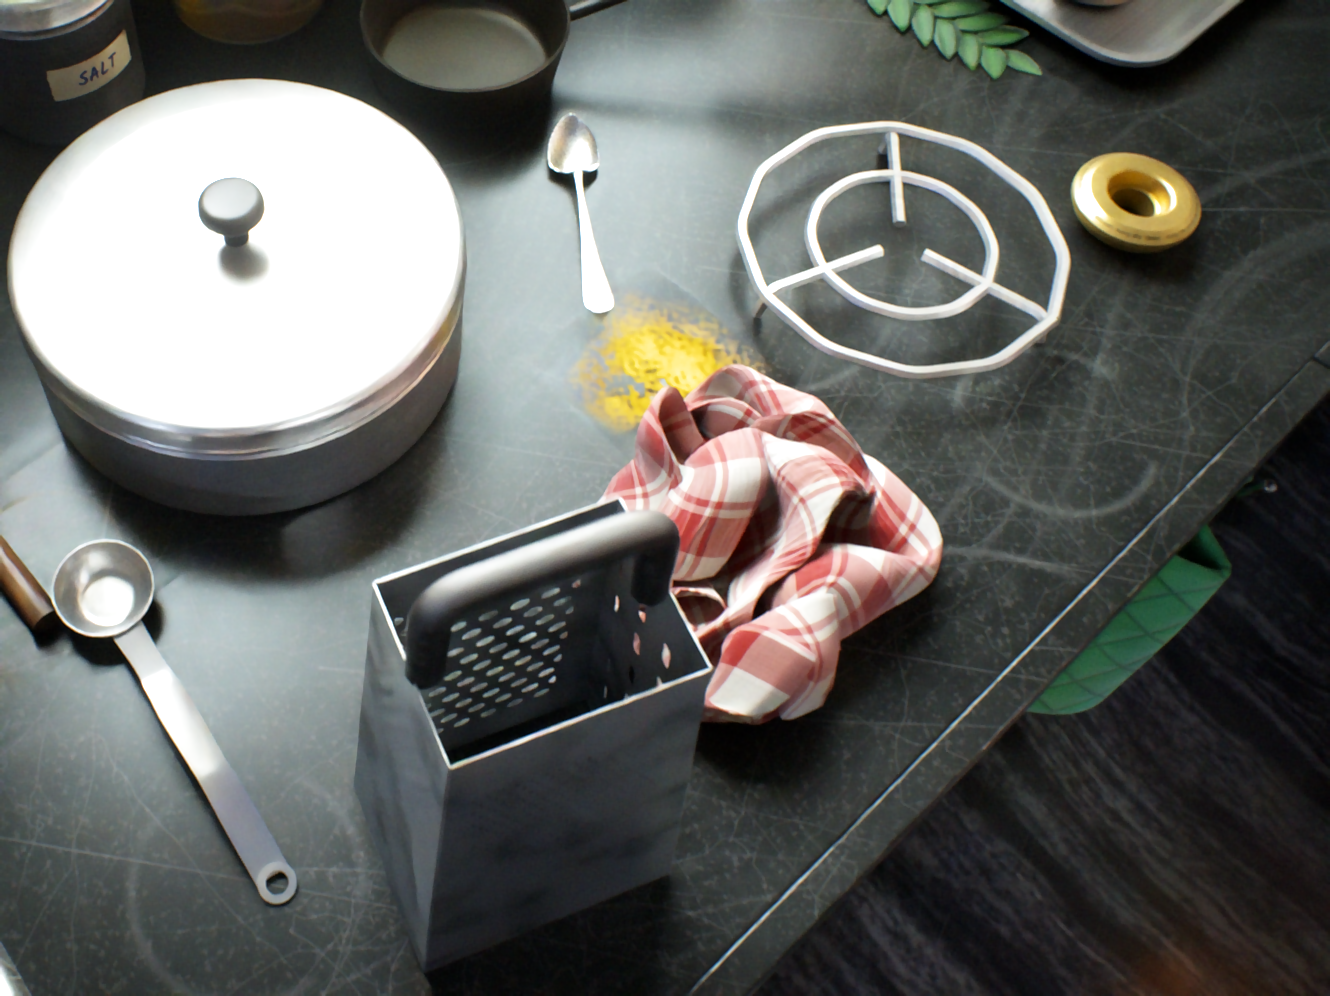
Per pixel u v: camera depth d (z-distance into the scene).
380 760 0.504
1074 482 0.659
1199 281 0.721
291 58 0.812
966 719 0.598
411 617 0.388
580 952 0.550
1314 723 1.450
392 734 0.468
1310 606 1.519
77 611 0.623
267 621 0.625
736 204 0.751
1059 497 0.655
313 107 0.691
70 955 0.550
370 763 0.527
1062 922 1.347
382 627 0.434
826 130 0.749
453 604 0.379
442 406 0.685
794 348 0.701
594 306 0.714
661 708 0.423
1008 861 1.378
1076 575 0.634
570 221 0.746
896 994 1.314
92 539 0.647
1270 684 1.473
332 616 0.626
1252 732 1.445
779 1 0.834
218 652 0.617
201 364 0.611
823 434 0.622
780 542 0.616
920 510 0.625
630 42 0.817
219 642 0.620
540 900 0.528
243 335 0.619
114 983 0.545
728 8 0.831
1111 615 0.624
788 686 0.566
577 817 0.471
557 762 0.425
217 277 0.635
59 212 0.656
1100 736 1.444
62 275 0.638
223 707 0.604
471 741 0.595
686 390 0.687
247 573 0.638
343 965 0.548
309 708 0.603
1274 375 0.690
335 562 0.640
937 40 0.813
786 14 0.828
